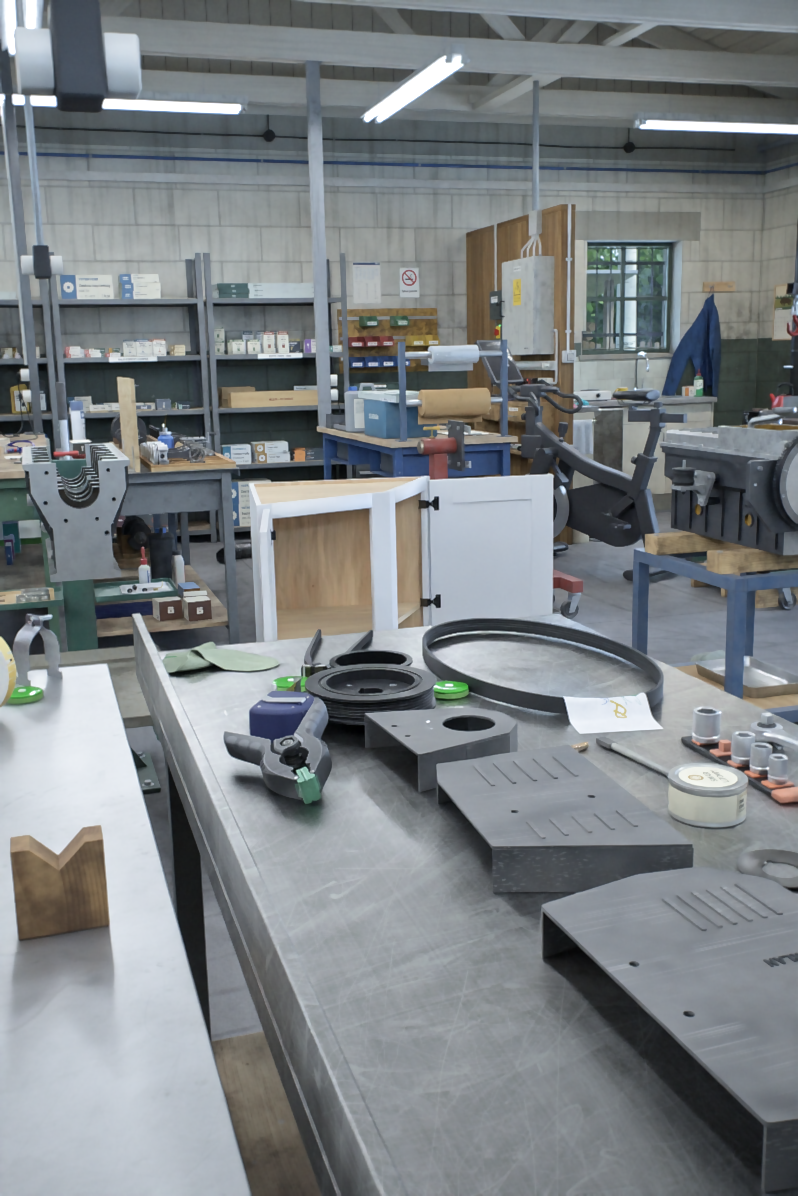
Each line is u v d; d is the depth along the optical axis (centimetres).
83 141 801.6
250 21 824.3
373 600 353.7
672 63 751.5
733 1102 65.5
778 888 82.5
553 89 853.0
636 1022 73.4
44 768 125.0
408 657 151.1
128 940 87.4
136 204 819.6
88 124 800.6
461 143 880.2
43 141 794.2
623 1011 74.6
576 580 561.5
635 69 744.8
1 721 141.9
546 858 90.7
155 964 83.8
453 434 547.1
